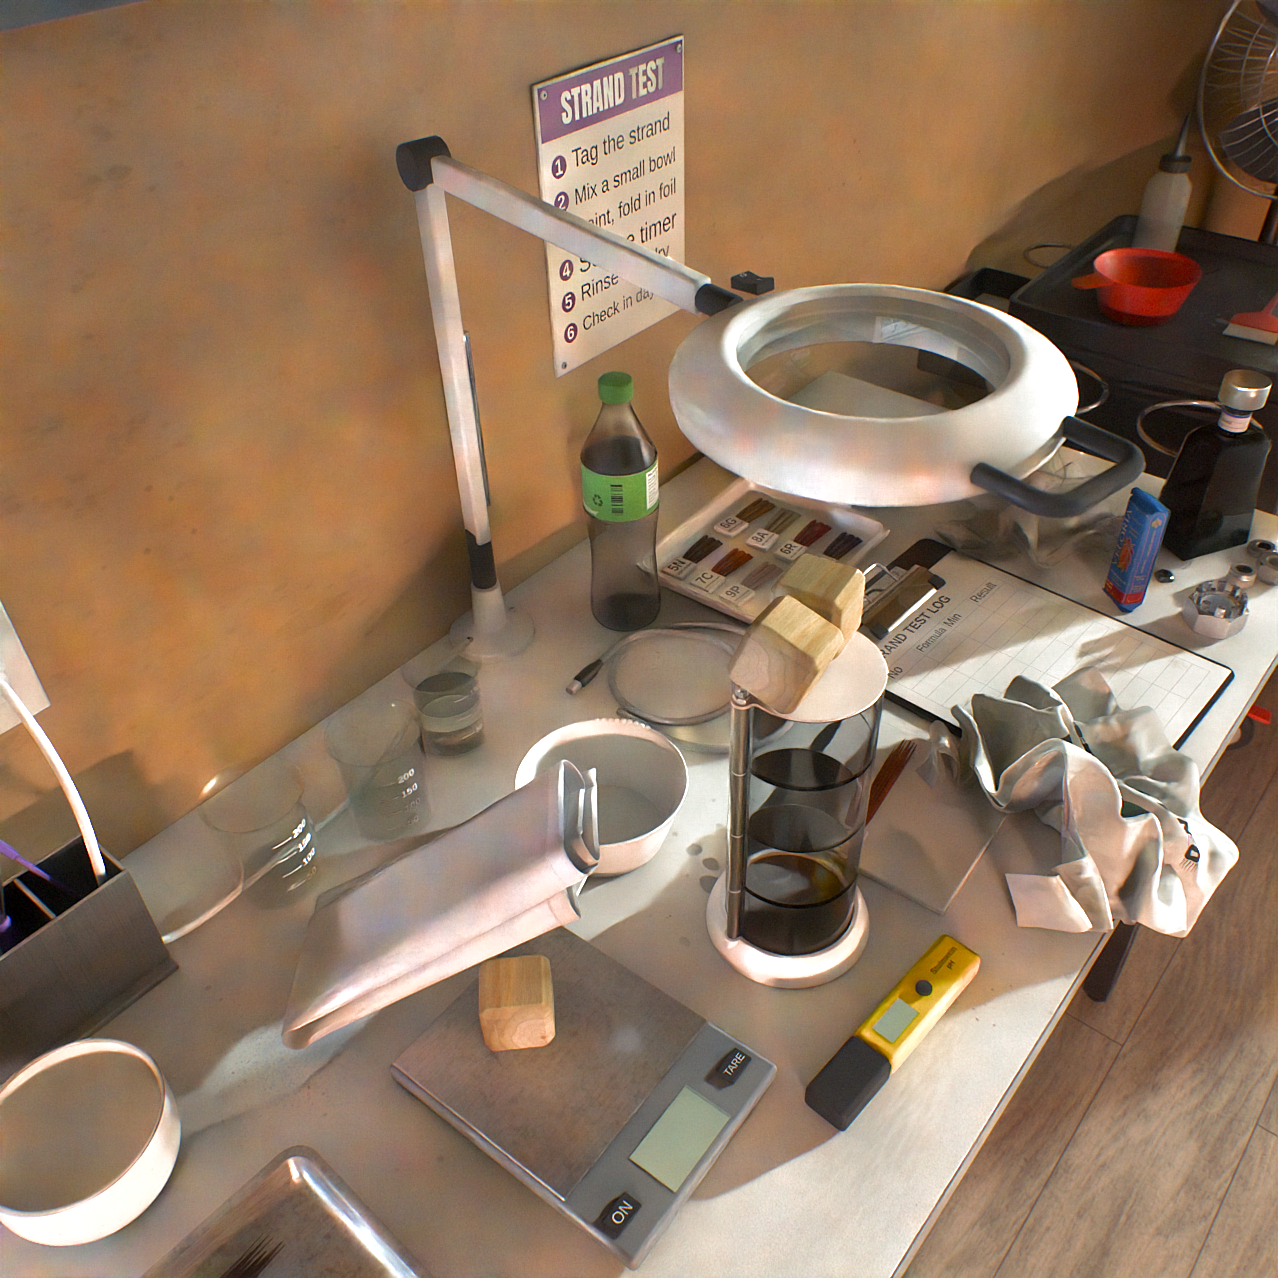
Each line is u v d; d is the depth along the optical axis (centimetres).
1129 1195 146.4
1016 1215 144.9
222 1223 66.4
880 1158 70.1
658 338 116.7
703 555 116.5
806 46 116.6
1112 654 103.8
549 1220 67.8
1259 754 203.7
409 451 96.1
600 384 94.8
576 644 107.6
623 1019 75.5
